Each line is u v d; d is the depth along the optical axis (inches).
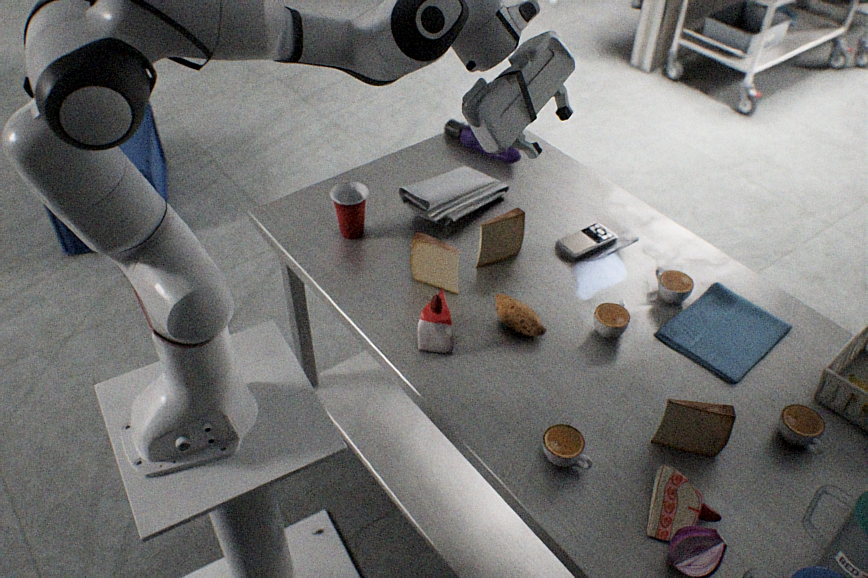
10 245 115.59
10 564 77.81
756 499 45.70
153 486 46.59
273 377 52.99
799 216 120.32
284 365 53.80
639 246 63.23
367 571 77.14
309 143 136.54
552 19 175.31
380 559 78.09
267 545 59.10
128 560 78.09
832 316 103.84
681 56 159.64
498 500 72.09
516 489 46.25
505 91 39.67
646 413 50.47
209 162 132.12
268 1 32.01
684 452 48.19
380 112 144.52
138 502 45.78
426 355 54.33
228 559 60.49
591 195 68.54
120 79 29.29
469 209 64.96
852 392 48.46
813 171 129.54
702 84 152.25
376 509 82.33
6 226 119.04
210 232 117.78
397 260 62.01
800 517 44.80
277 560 61.55
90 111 29.04
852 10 148.81
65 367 97.46
